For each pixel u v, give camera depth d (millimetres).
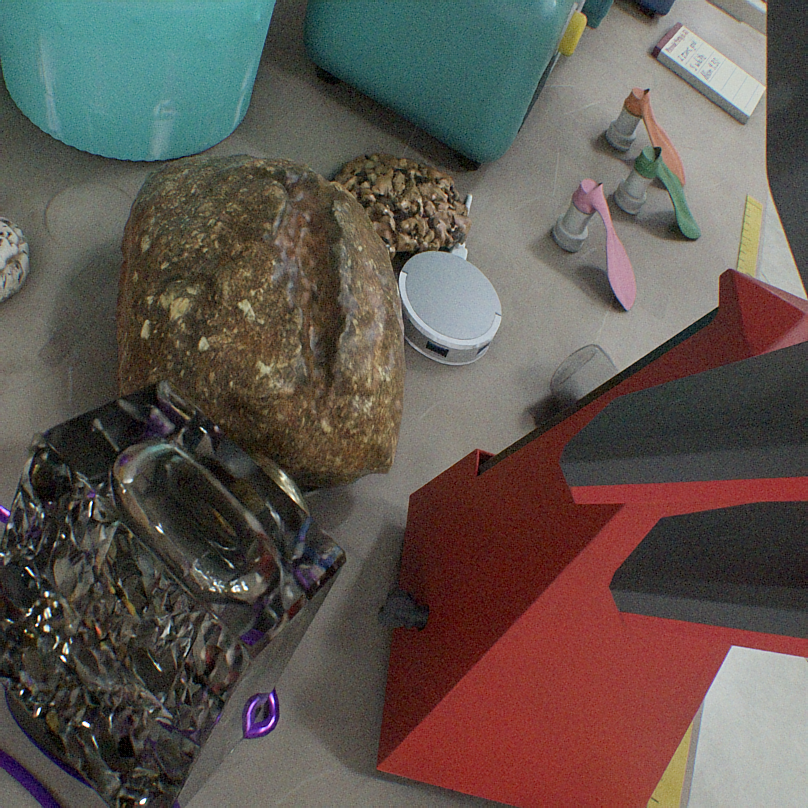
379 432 373
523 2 481
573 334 518
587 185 540
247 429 345
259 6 458
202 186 378
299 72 584
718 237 632
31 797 293
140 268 368
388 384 372
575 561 249
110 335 414
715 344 221
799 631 109
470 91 525
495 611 282
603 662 275
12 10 423
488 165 590
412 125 589
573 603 260
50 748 304
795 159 74
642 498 125
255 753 326
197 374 339
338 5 528
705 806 1360
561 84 687
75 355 401
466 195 563
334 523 394
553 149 627
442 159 577
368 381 363
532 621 266
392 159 531
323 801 324
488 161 559
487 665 281
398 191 511
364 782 332
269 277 348
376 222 493
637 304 555
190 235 357
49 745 304
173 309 343
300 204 389
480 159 557
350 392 358
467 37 504
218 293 345
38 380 387
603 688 283
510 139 548
